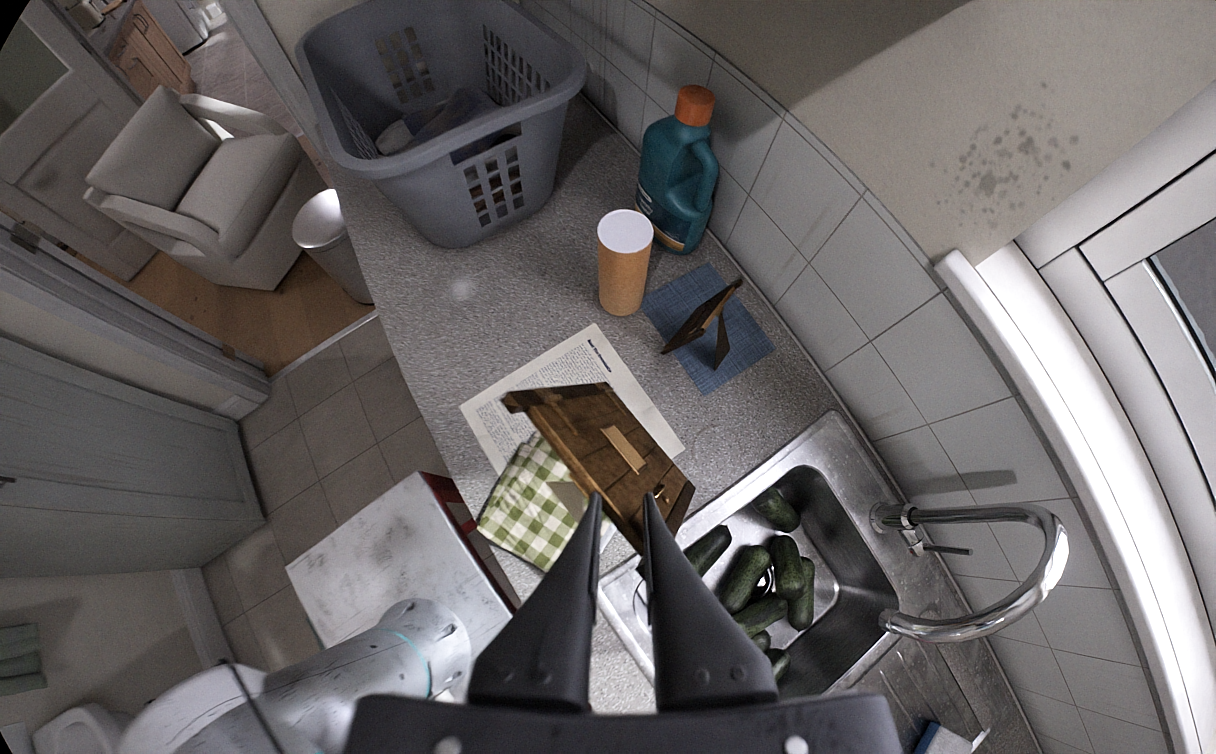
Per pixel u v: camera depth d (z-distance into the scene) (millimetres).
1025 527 411
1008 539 445
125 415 815
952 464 496
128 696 650
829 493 624
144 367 901
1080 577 347
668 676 106
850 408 654
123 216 958
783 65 410
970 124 276
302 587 519
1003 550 460
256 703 194
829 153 430
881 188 402
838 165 429
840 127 401
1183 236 211
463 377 619
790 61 398
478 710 88
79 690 517
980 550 503
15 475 419
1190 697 218
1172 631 244
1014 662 502
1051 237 329
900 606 562
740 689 99
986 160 282
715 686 101
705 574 720
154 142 990
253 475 1345
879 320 505
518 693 97
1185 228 200
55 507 496
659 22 517
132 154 924
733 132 545
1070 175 223
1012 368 333
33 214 889
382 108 727
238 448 1308
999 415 394
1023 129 238
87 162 1013
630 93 697
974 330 380
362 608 523
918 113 314
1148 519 283
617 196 748
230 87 2067
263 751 169
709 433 625
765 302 702
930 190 350
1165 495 293
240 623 1164
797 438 630
